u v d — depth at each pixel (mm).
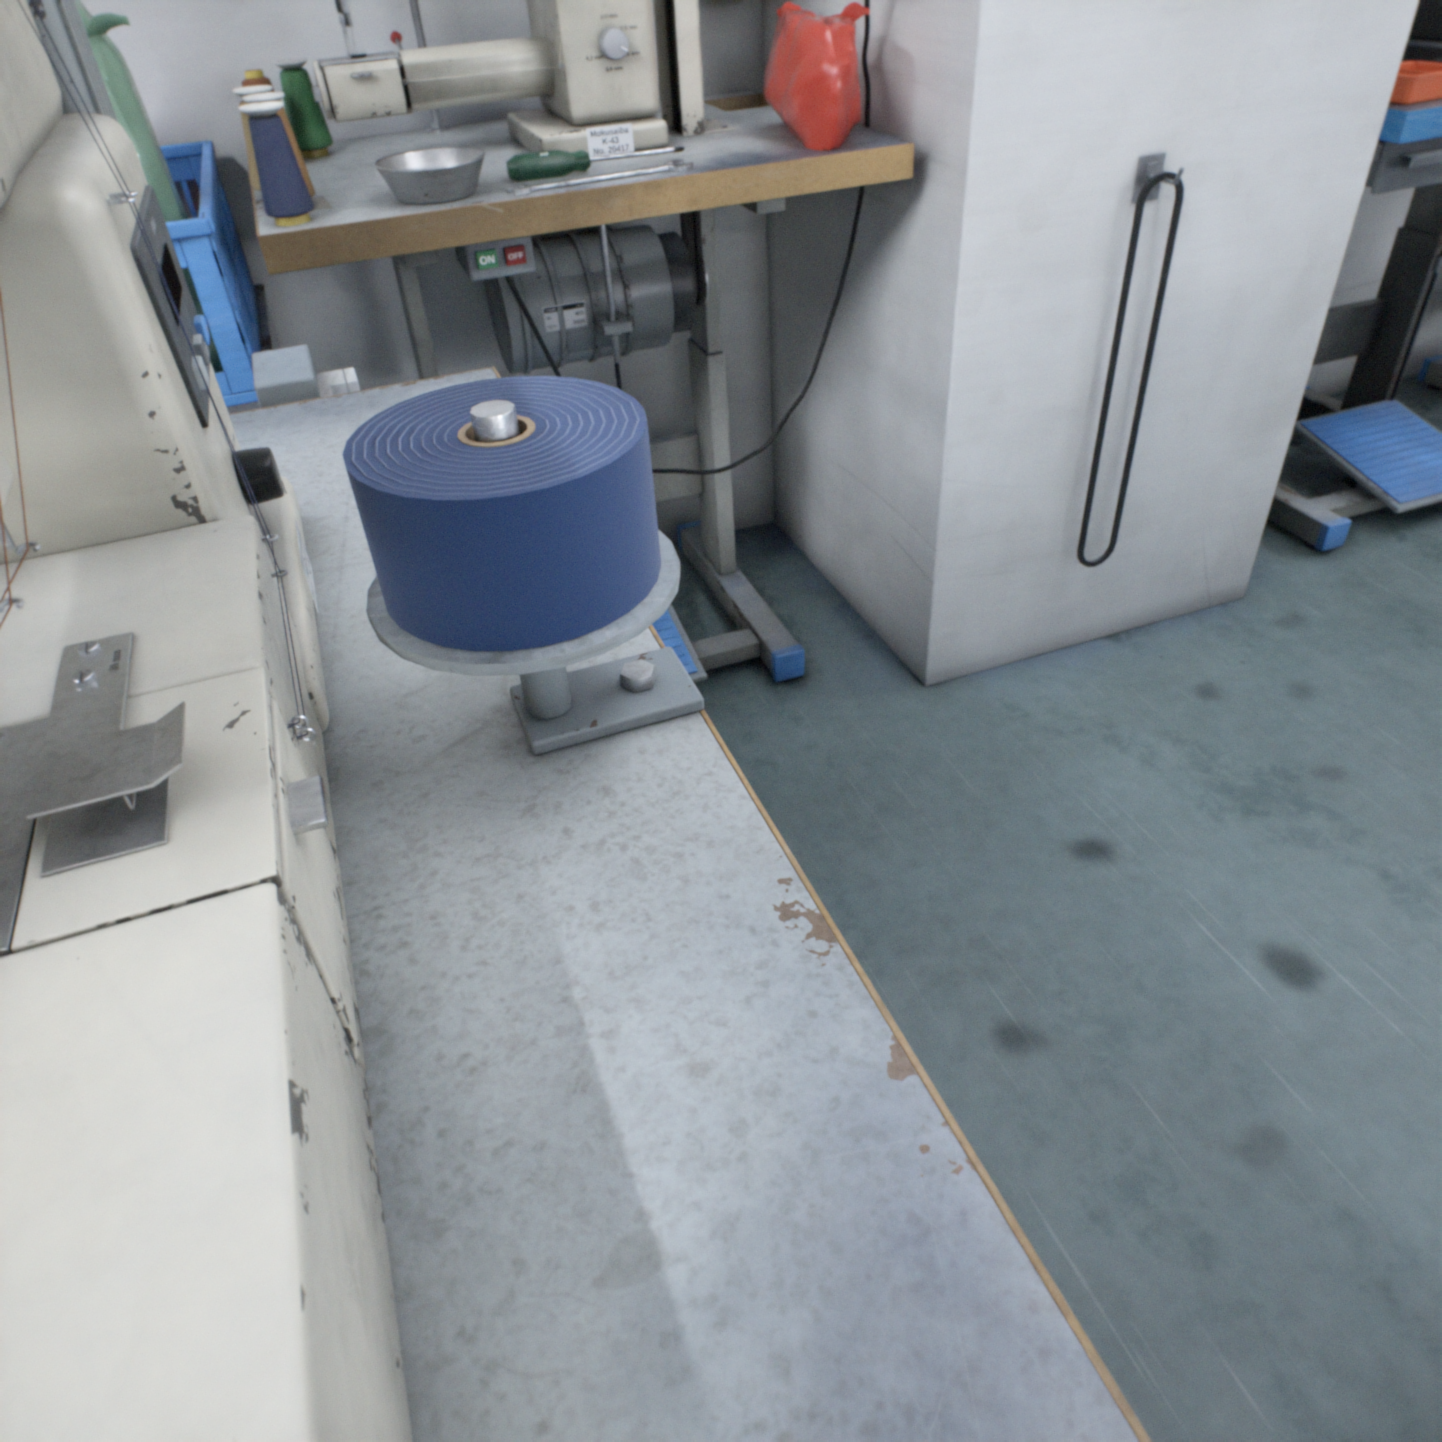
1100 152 1343
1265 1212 1069
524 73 1355
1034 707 1722
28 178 399
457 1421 281
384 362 1807
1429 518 2123
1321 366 2556
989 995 1291
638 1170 332
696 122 1446
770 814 1561
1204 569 1854
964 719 1708
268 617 433
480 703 529
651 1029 373
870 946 1360
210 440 520
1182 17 1280
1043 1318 292
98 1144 238
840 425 1826
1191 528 1785
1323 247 1548
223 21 1478
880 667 1832
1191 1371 961
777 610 1992
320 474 752
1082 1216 1076
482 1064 366
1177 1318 997
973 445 1532
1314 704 1689
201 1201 226
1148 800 1540
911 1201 320
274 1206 224
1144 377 1526
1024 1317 293
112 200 420
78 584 440
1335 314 2191
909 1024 1265
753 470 2176
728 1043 367
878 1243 311
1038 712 1712
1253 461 1746
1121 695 1734
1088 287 1449
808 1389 282
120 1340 205
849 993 380
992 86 1248
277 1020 262
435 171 1181
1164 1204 1081
